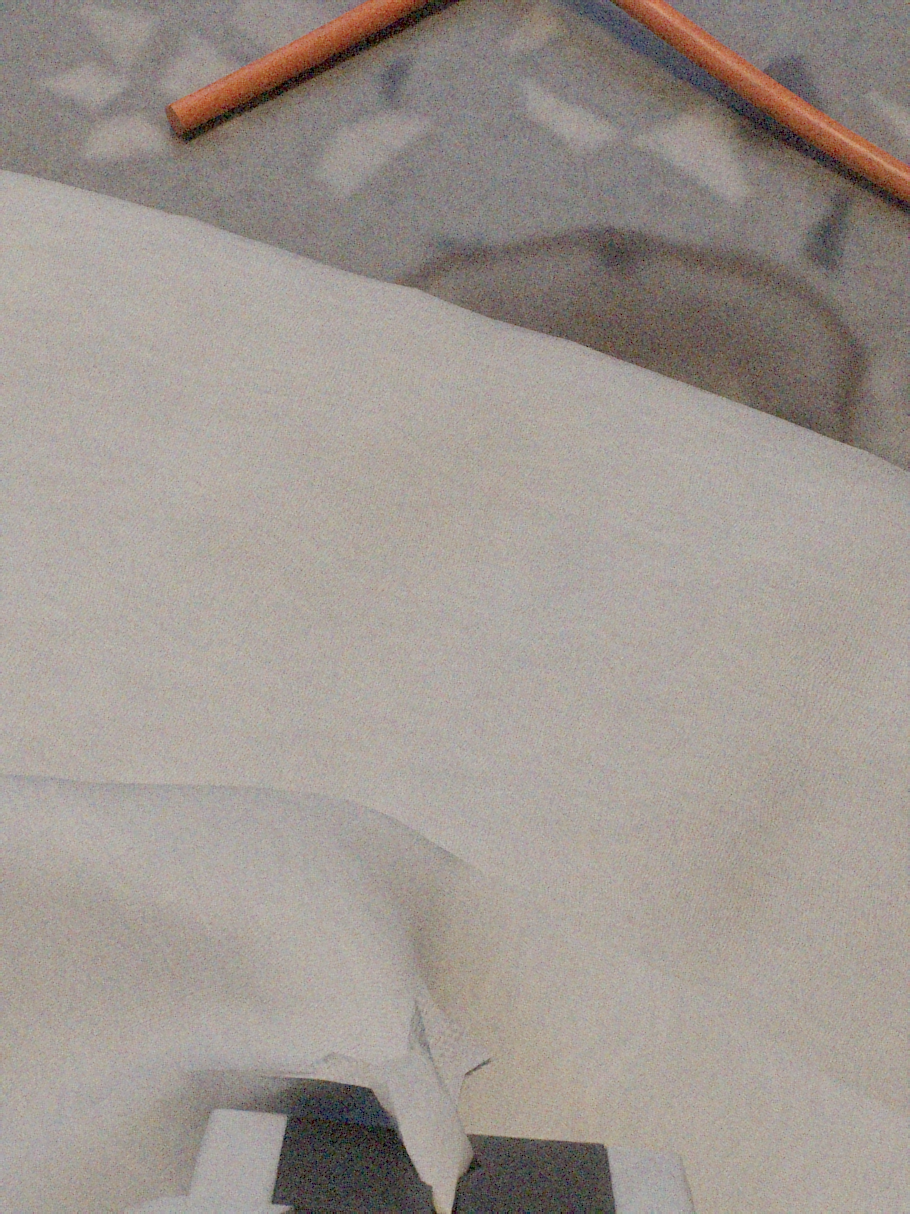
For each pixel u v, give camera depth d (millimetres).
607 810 191
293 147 237
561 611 200
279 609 201
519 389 210
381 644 199
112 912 167
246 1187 139
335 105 240
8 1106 168
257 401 208
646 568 201
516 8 248
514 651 198
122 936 166
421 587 202
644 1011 181
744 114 242
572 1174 147
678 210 235
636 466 206
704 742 194
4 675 196
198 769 194
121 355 210
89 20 244
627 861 189
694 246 233
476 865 188
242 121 238
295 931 162
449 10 247
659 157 238
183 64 241
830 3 250
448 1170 144
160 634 199
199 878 165
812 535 202
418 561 203
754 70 238
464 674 197
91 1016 167
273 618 200
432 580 202
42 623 199
